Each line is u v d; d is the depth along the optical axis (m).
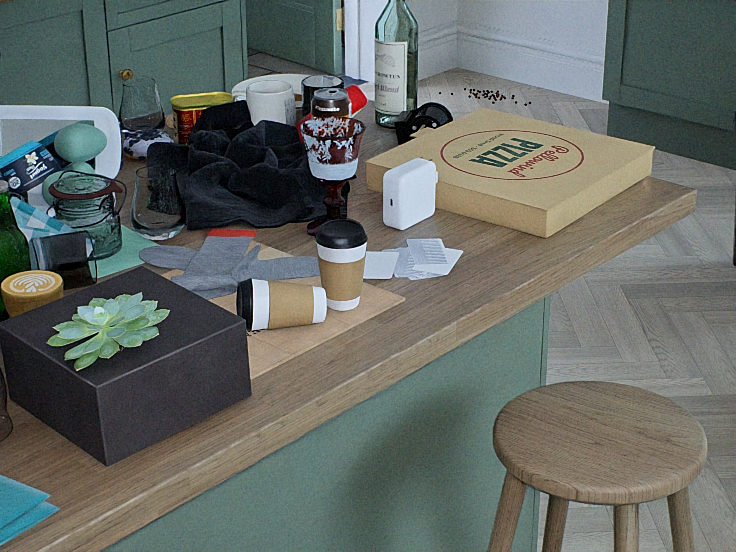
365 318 1.864
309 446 2.137
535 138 2.354
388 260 2.026
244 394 1.663
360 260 1.850
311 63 5.925
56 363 1.558
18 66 3.619
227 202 2.193
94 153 2.196
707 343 3.761
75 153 2.182
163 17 3.924
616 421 2.149
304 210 2.136
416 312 1.887
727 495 3.126
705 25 4.741
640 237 2.179
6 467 1.553
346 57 5.831
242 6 4.136
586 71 5.549
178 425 1.606
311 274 1.978
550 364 3.659
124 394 1.537
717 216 4.529
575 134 2.371
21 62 3.623
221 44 4.126
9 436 1.610
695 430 2.120
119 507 1.486
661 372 3.621
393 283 1.966
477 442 2.497
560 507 2.334
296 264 2.007
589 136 2.362
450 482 2.466
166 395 1.579
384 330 1.841
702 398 3.503
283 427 1.653
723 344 3.755
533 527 2.739
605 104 5.526
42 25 3.640
